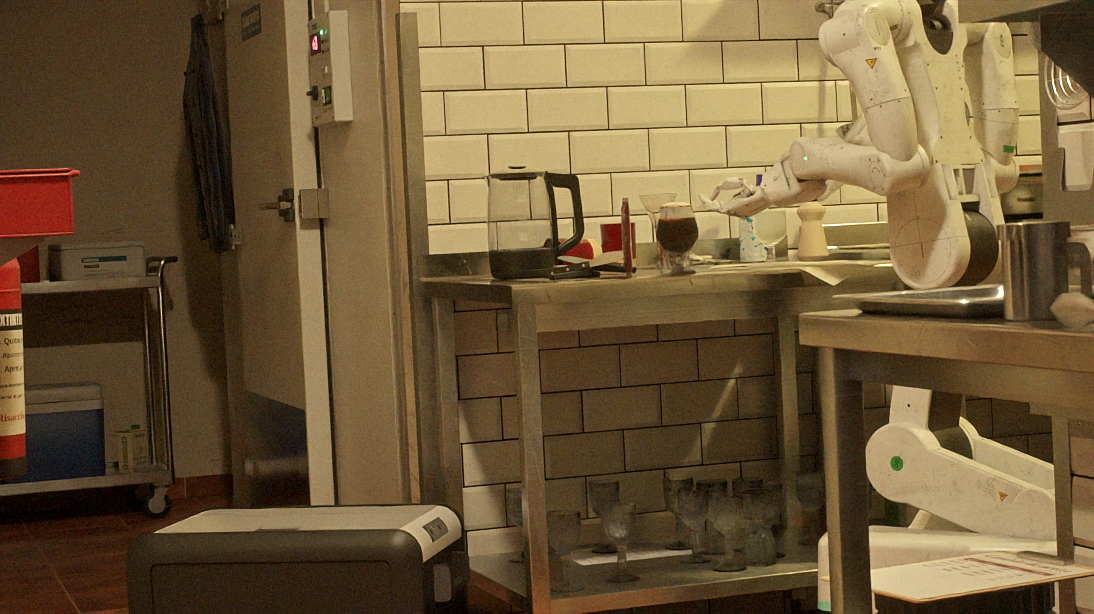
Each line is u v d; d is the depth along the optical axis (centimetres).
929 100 391.6
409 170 470.8
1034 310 211.0
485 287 422.6
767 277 424.0
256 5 584.2
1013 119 410.1
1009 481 380.4
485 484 479.4
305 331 552.7
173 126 781.5
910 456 394.4
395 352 490.1
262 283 601.0
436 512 433.9
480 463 478.4
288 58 549.4
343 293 538.9
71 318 770.7
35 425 724.8
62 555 657.3
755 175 499.6
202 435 787.9
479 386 477.8
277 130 567.0
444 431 467.5
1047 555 283.3
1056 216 295.6
